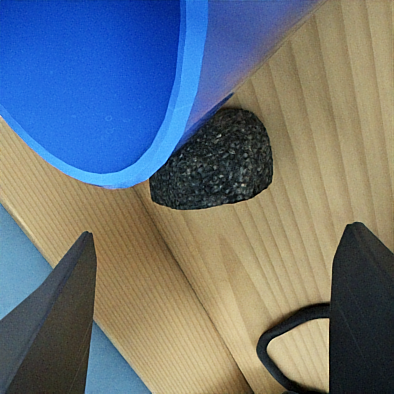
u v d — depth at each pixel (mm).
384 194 126
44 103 96
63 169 93
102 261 242
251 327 257
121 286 252
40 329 78
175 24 101
